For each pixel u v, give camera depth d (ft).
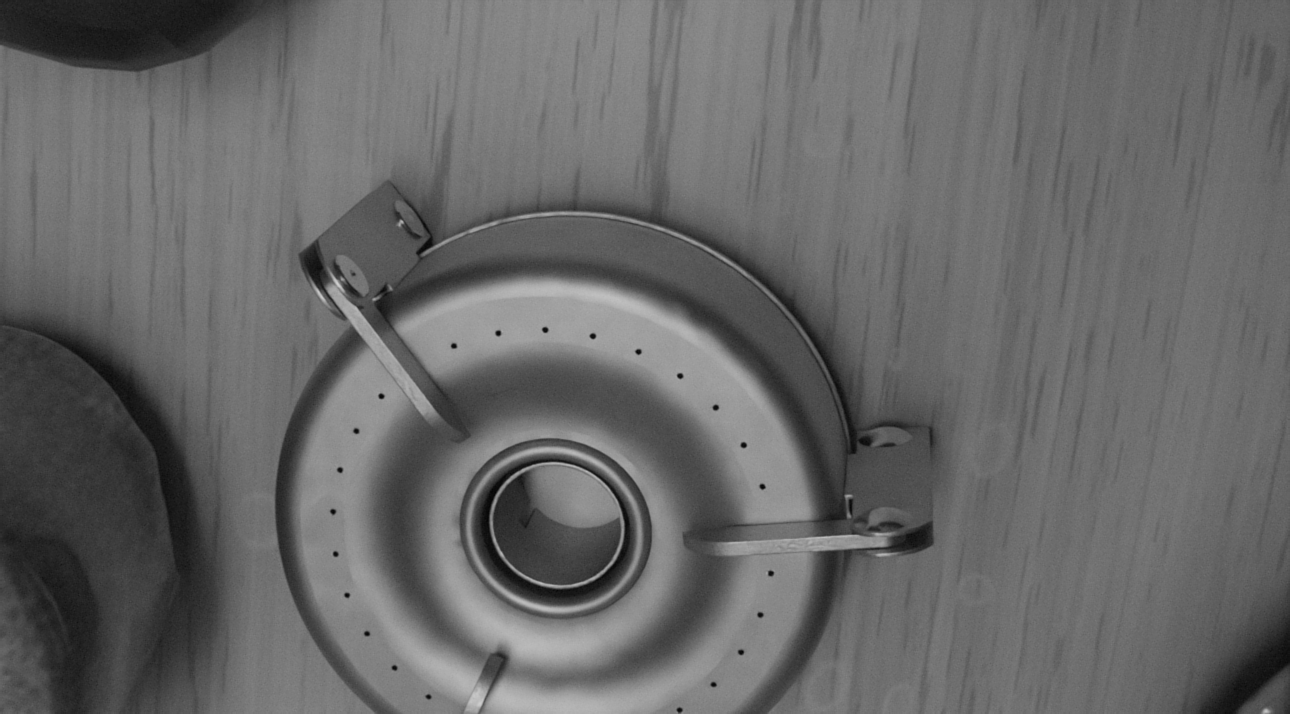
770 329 0.930
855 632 1.046
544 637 0.957
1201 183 0.960
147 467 1.007
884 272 0.990
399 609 0.947
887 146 0.972
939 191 0.976
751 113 0.975
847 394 1.010
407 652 0.951
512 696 0.953
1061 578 1.025
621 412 0.916
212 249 1.026
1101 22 0.944
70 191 1.026
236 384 1.045
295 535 0.940
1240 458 0.996
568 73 0.980
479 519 0.942
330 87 0.995
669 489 0.929
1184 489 1.004
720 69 0.971
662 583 0.943
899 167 0.974
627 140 0.986
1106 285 0.979
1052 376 0.995
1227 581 1.015
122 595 0.940
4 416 0.931
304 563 0.943
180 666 1.097
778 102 0.972
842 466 0.946
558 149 0.991
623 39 0.972
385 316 0.908
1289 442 0.991
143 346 1.045
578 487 1.017
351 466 0.926
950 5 0.950
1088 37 0.946
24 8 0.842
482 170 0.998
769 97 0.972
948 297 0.990
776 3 0.959
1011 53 0.953
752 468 0.905
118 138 1.015
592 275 0.892
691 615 0.936
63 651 0.862
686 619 0.938
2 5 0.844
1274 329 0.976
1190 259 0.971
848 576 1.037
